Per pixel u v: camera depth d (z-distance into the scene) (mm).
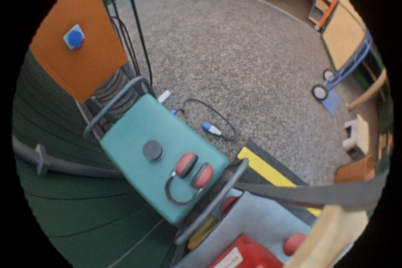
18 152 118
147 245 447
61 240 129
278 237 385
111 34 461
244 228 405
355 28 675
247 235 395
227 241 389
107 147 536
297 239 353
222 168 526
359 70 1421
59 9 155
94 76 526
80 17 283
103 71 554
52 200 220
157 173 507
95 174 551
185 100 1182
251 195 446
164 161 524
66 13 209
